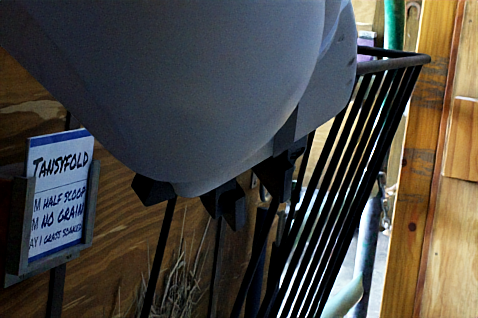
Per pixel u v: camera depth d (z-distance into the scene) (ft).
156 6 0.862
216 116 1.022
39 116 3.440
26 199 3.062
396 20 9.808
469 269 10.109
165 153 1.037
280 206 6.395
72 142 3.320
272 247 6.195
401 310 10.420
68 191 3.345
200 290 5.223
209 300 5.380
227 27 0.921
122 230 4.213
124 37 0.872
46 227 3.243
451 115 10.031
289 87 1.096
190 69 0.931
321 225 4.113
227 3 0.901
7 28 1.128
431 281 10.215
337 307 9.160
